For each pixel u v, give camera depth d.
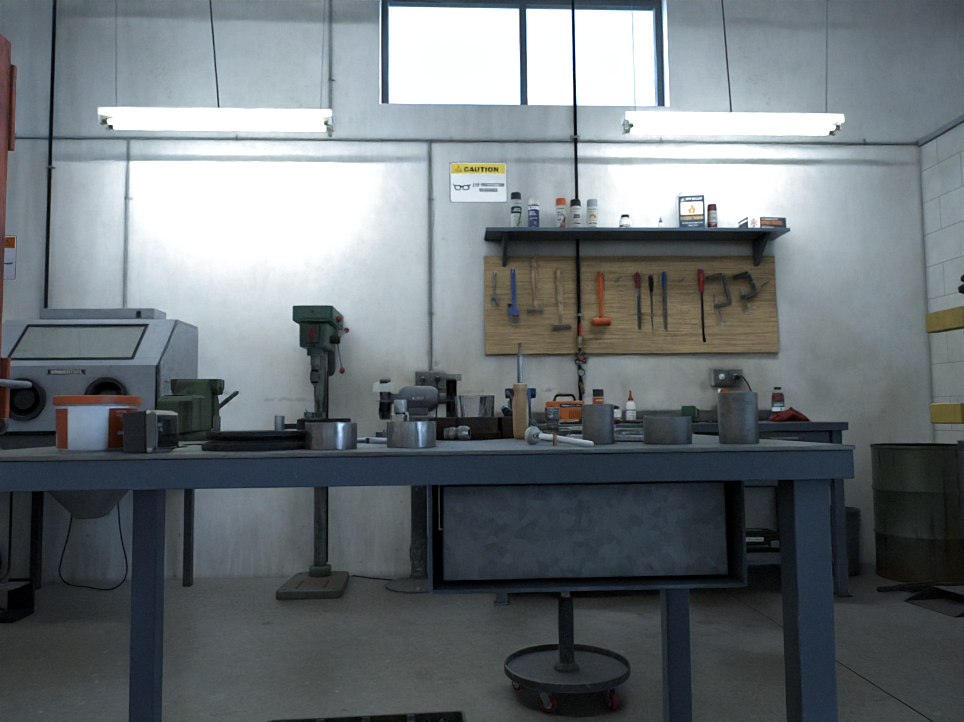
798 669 0.993
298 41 4.602
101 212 4.471
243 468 0.948
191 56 4.563
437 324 4.525
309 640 3.132
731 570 1.134
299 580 4.091
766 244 4.660
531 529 1.097
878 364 4.643
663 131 4.164
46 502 4.342
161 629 1.582
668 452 0.977
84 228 4.460
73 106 4.506
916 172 4.741
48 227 4.407
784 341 4.624
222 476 0.946
